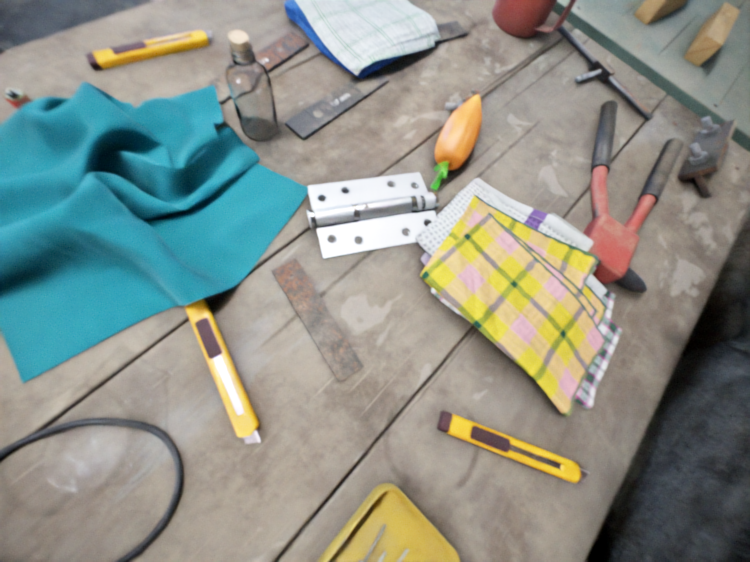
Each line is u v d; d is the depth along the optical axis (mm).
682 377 337
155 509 229
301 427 262
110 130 278
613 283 366
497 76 467
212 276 287
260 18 431
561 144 437
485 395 296
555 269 335
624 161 445
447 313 320
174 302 277
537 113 452
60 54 357
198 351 270
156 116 325
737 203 451
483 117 431
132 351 262
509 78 478
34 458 228
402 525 247
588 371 318
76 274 270
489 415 290
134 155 295
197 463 242
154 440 243
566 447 291
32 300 263
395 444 269
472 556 249
